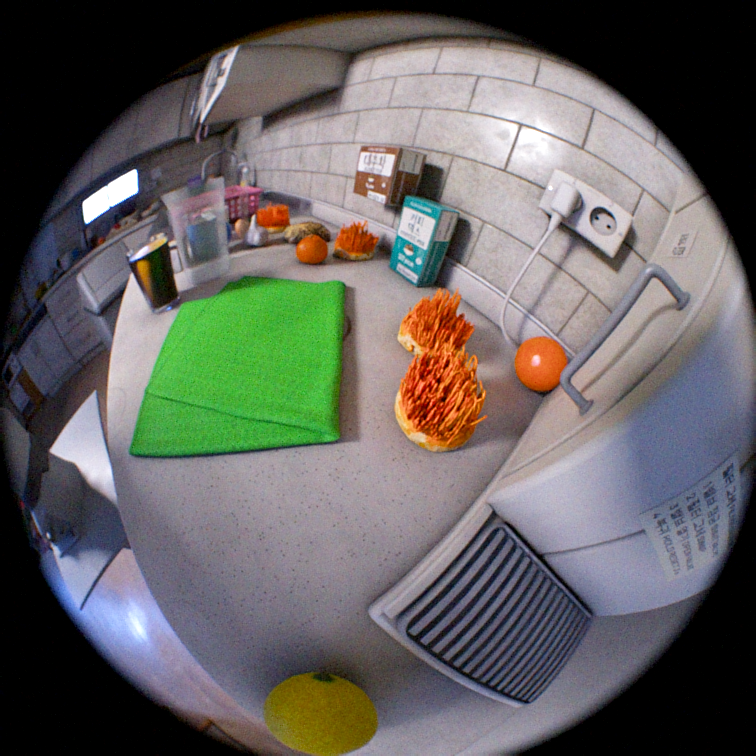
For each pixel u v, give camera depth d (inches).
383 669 3.79
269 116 17.33
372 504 7.11
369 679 3.48
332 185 19.20
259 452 7.32
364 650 4.20
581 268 8.91
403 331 11.33
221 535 5.42
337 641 4.28
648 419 2.21
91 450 7.31
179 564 4.33
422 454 8.47
